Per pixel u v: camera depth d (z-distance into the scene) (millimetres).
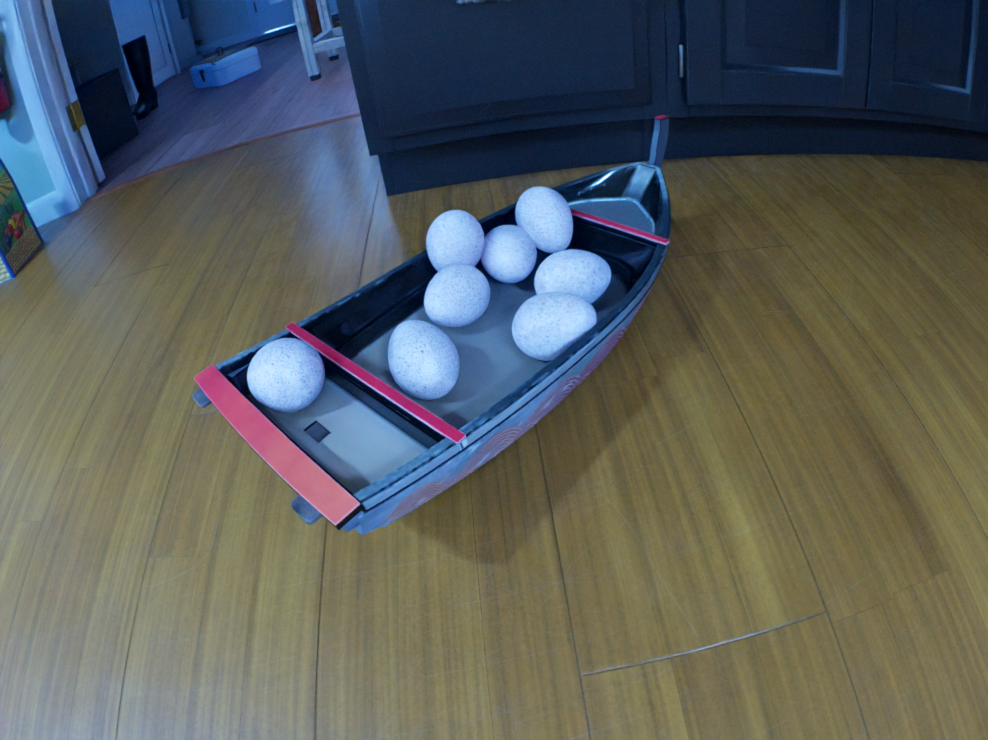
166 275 885
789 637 361
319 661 394
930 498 416
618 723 340
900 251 696
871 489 439
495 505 488
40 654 385
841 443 481
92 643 400
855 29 695
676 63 768
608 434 530
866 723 295
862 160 931
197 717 355
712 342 602
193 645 405
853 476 452
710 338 607
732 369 569
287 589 444
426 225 860
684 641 377
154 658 393
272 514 503
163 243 990
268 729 351
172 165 1379
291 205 999
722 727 323
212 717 356
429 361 480
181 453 571
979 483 412
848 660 335
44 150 1194
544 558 445
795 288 655
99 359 732
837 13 686
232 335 719
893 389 516
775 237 742
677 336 615
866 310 611
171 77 3213
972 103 765
